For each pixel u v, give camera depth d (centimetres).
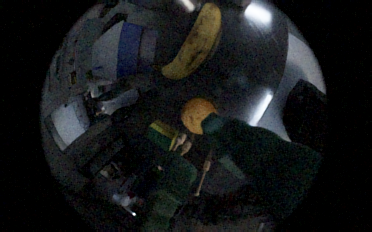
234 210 155.7
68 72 46.4
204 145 22.4
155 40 14.4
